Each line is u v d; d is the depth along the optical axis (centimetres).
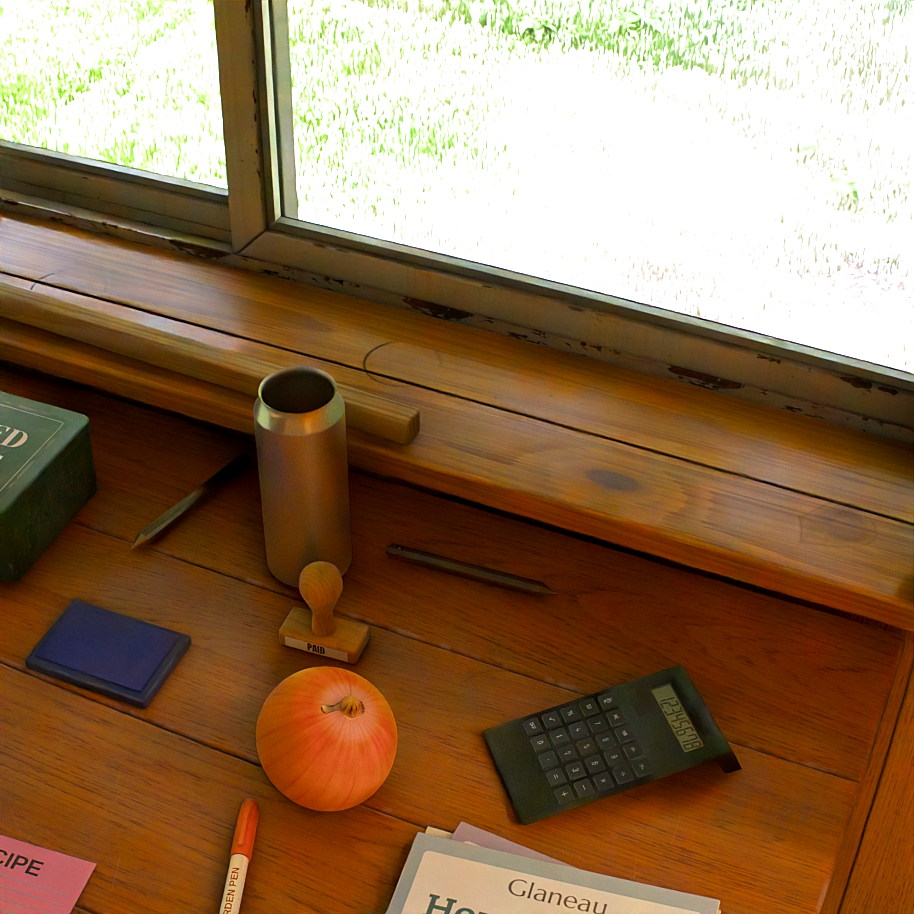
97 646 112.5
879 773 129.0
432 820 101.9
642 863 99.0
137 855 99.3
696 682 111.5
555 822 101.7
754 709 109.4
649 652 113.9
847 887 139.0
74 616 114.9
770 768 105.1
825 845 99.9
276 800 103.1
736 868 98.6
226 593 118.6
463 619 116.6
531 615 116.9
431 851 98.0
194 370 125.7
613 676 112.0
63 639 113.0
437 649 114.1
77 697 110.1
